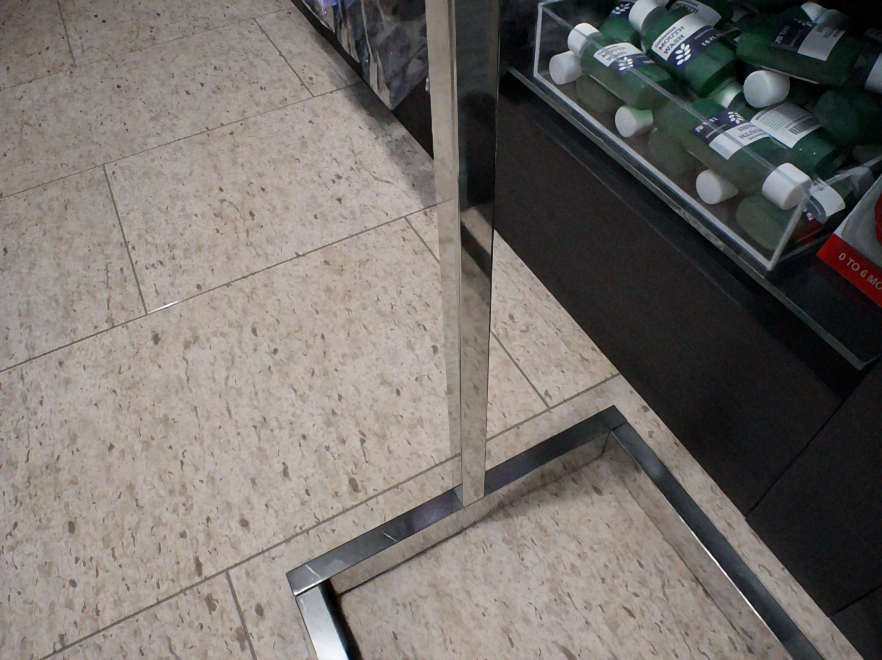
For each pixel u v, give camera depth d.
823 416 0.389
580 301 0.614
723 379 0.464
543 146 0.562
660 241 0.468
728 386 0.462
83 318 0.669
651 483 0.483
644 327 0.532
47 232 0.759
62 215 0.778
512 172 0.635
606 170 0.515
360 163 0.819
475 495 0.469
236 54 1.015
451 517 0.477
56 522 0.525
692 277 0.451
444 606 0.474
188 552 0.506
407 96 0.808
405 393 0.595
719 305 0.437
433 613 0.471
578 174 0.530
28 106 0.945
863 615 0.421
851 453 0.377
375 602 0.478
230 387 0.607
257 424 0.580
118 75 0.990
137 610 0.479
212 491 0.539
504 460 0.549
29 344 0.649
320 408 0.588
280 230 0.744
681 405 0.527
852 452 0.376
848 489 0.390
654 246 0.477
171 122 0.898
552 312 0.651
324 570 0.449
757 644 0.433
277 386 0.605
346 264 0.705
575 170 0.532
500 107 0.604
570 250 0.592
